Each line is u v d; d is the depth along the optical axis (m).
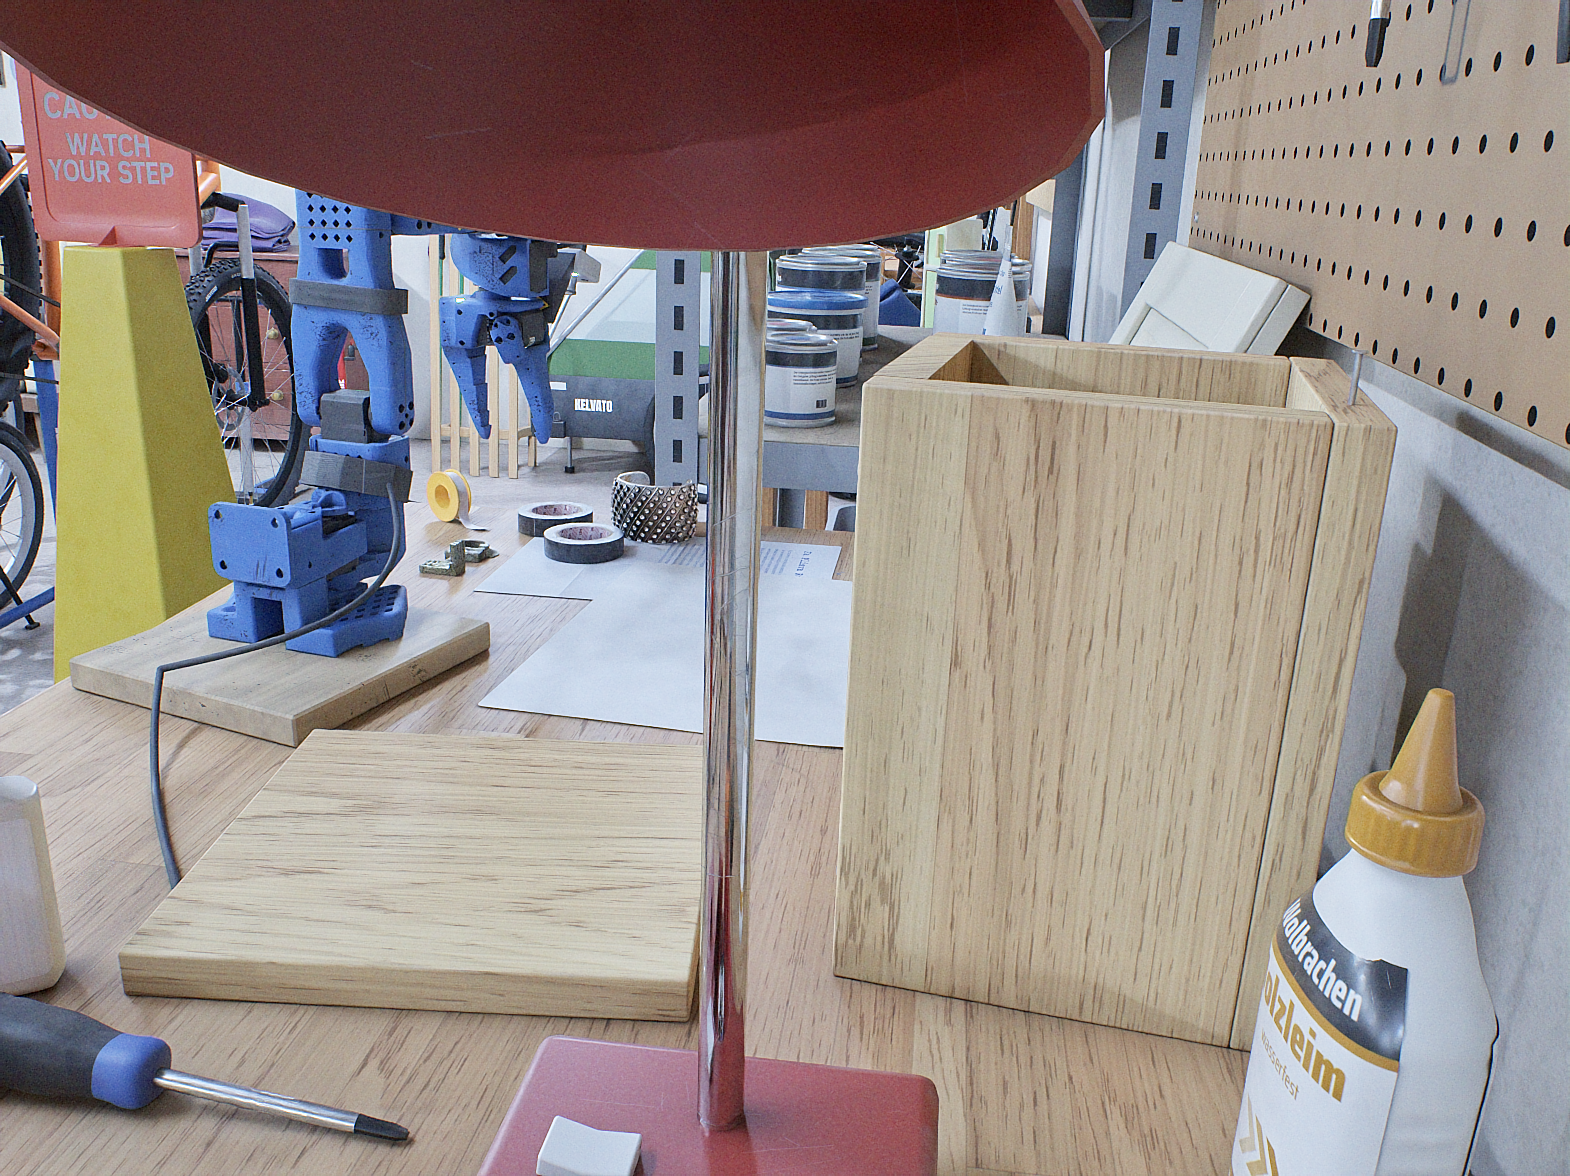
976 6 0.159
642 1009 0.450
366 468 0.755
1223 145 0.845
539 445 5.448
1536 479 0.419
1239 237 0.779
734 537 0.299
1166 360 0.513
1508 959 0.413
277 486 3.476
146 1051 0.397
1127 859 0.437
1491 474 0.454
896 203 0.187
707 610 0.309
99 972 0.465
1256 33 0.768
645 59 0.195
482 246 0.877
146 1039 0.403
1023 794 0.440
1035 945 0.456
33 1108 0.398
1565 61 0.304
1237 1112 0.418
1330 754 0.409
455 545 0.910
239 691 0.666
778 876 0.548
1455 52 0.449
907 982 0.474
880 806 0.455
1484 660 0.449
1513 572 0.431
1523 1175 0.391
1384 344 0.505
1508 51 0.404
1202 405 0.396
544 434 0.916
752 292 0.283
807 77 0.188
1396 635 0.537
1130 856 0.437
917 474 0.417
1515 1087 0.401
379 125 0.190
